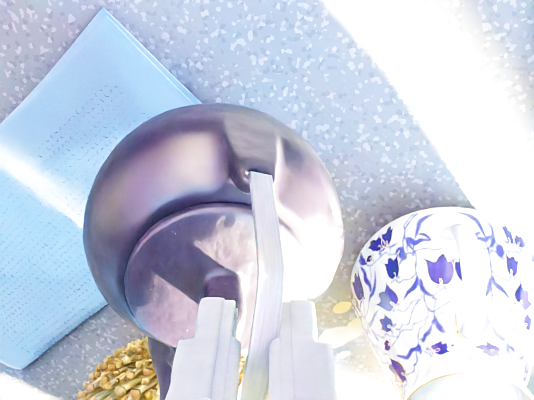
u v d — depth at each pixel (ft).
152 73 1.184
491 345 1.026
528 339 1.081
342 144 1.252
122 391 1.262
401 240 1.193
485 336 1.031
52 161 1.318
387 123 1.218
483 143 1.216
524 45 1.112
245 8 1.136
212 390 0.498
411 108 1.197
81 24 1.188
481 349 1.017
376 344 1.183
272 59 1.179
